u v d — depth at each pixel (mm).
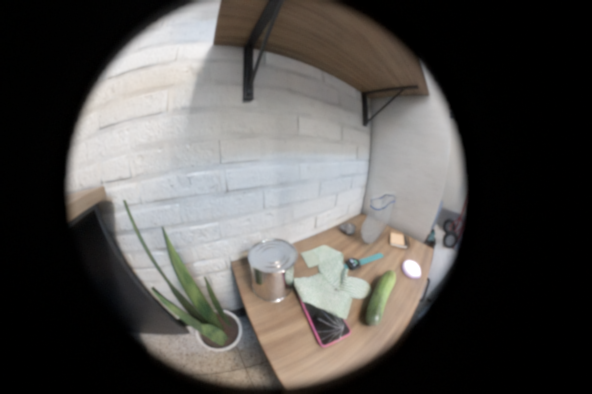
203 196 307
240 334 311
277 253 262
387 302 173
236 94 265
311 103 344
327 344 129
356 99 423
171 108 221
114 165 188
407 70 153
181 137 250
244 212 361
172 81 197
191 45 178
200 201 307
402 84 230
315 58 258
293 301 244
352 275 286
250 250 273
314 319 187
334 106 385
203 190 298
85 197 104
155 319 271
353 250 379
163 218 272
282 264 232
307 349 131
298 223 453
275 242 297
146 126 206
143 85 169
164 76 184
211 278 376
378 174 515
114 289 186
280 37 186
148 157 228
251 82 232
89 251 141
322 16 104
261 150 334
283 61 273
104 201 189
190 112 242
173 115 228
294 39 190
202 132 265
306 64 298
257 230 396
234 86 258
